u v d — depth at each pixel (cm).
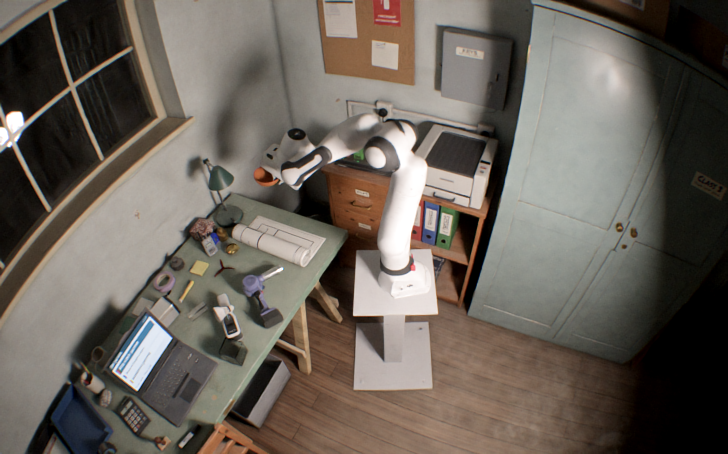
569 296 174.9
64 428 107.1
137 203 150.5
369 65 187.5
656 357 186.5
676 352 185.8
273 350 222.3
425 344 218.8
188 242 183.3
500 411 185.6
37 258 104.3
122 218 144.2
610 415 169.5
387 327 180.3
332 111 224.2
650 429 154.1
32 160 316.9
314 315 238.8
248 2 165.5
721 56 62.8
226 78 176.5
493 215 223.3
